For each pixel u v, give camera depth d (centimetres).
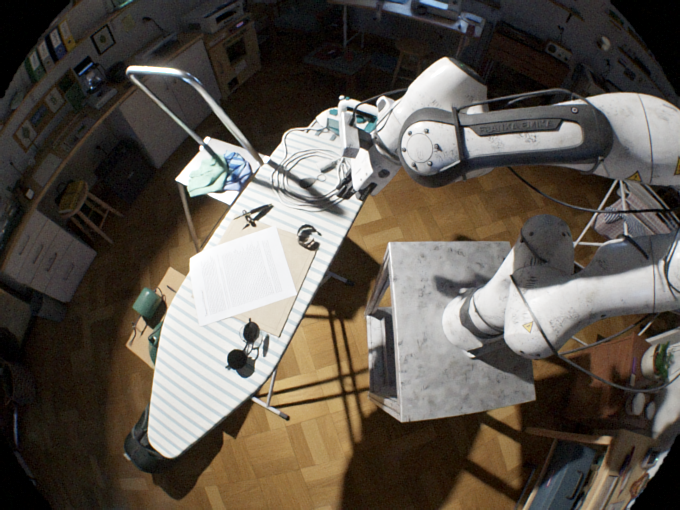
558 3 131.2
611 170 21.6
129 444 104.8
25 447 109.4
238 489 126.6
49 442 120.4
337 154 93.5
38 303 143.5
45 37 63.7
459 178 33.9
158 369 67.6
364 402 146.8
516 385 66.3
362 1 184.5
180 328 72.0
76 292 167.0
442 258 79.9
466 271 78.4
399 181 199.0
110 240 178.7
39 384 137.5
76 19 89.1
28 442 113.4
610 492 52.4
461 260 79.7
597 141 19.6
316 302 167.3
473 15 181.8
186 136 218.4
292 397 147.6
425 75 35.8
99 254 178.6
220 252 80.1
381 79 246.5
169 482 124.6
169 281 129.4
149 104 162.6
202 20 167.0
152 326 120.9
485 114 26.2
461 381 67.4
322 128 98.2
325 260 79.5
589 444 103.9
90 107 137.1
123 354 152.6
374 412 144.7
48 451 116.7
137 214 190.9
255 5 225.5
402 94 237.7
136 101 151.0
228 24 186.0
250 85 244.7
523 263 41.5
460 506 121.8
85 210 175.9
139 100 152.9
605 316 30.7
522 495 119.7
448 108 36.4
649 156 17.3
